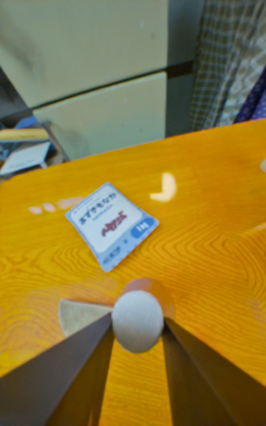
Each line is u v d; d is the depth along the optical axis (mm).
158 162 462
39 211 446
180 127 1199
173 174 421
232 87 523
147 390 198
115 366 220
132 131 601
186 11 662
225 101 599
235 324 220
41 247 371
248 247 277
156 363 213
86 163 536
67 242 364
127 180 443
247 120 697
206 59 645
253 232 290
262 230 288
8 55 362
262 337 205
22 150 839
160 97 501
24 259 361
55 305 287
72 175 513
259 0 360
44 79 417
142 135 623
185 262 286
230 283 251
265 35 397
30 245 381
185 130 1228
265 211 308
